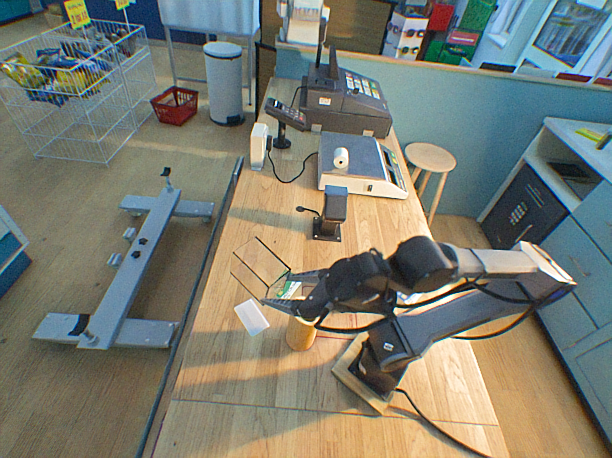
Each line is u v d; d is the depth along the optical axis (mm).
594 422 1521
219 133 3116
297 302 501
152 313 1695
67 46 2562
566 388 1641
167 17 3030
